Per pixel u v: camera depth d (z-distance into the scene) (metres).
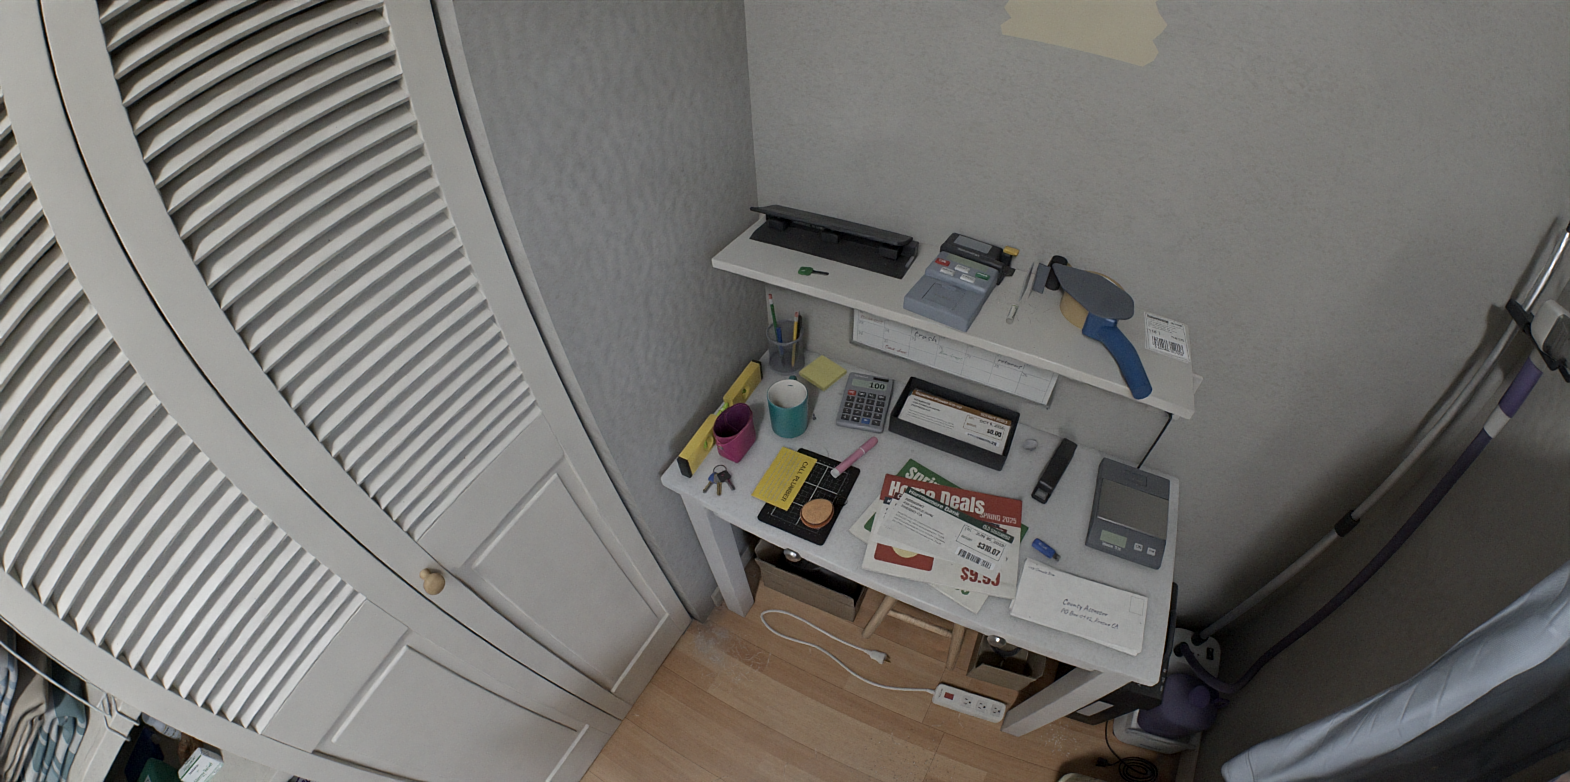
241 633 0.323
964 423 1.050
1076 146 0.695
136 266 0.193
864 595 1.523
